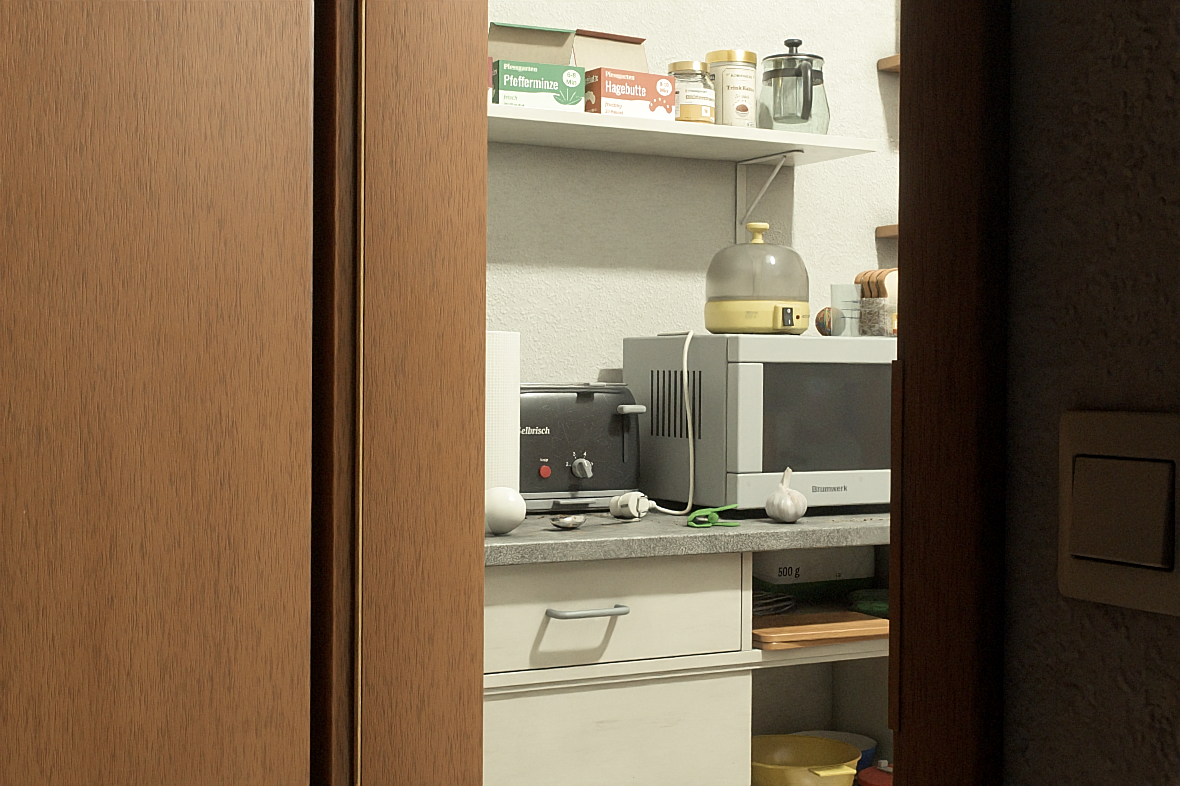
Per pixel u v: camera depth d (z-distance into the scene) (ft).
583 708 6.481
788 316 7.500
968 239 2.368
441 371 5.092
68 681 4.548
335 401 4.964
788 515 6.969
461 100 5.111
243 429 4.776
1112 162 2.182
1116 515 2.121
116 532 4.605
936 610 2.431
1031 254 2.320
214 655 4.745
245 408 4.778
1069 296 2.253
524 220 7.991
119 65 4.589
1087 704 2.222
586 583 6.445
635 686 6.595
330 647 4.976
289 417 4.843
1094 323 2.211
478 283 5.148
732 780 6.829
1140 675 2.137
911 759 2.483
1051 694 2.284
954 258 2.395
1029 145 2.324
